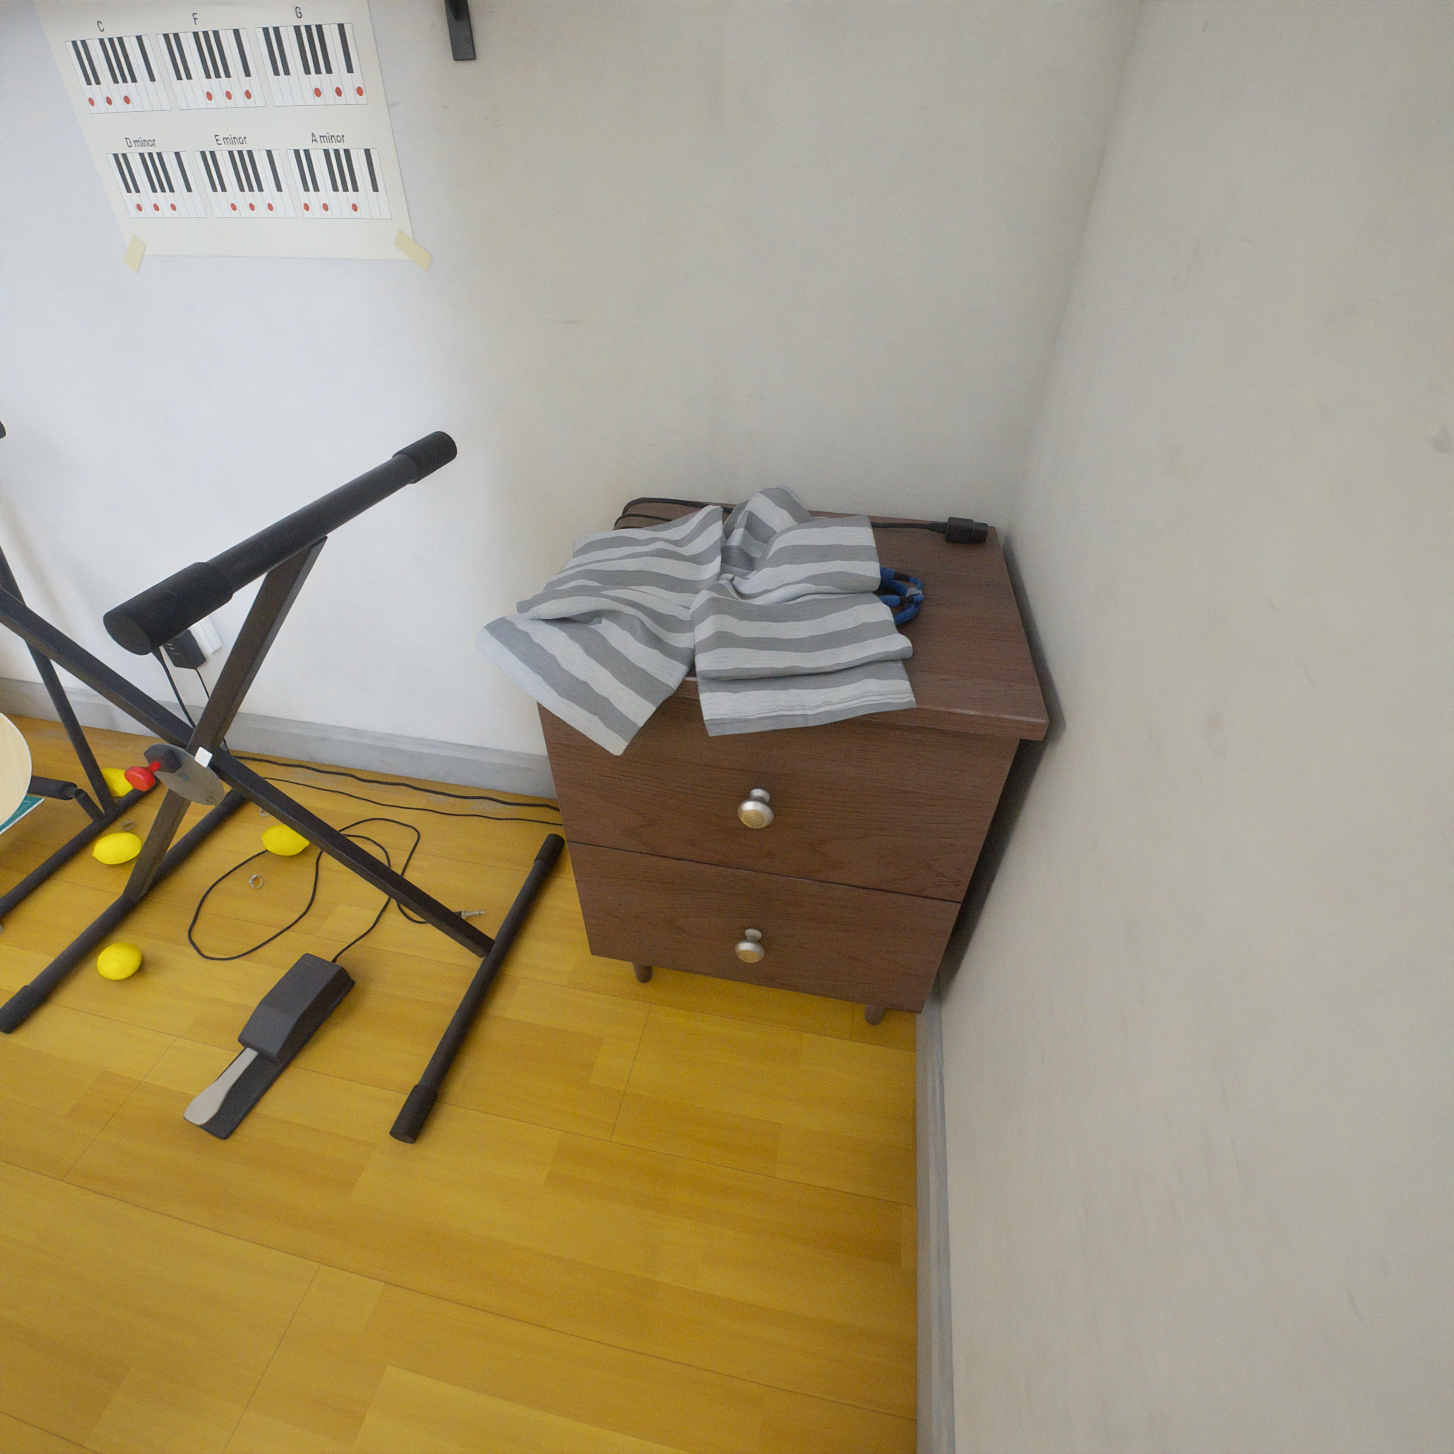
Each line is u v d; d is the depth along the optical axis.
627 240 0.745
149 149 0.768
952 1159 0.727
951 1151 0.736
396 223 0.774
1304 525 0.284
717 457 0.877
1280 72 0.332
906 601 0.636
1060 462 0.662
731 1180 0.822
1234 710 0.320
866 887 0.720
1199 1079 0.308
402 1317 0.711
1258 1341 0.243
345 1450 0.627
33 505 1.141
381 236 0.785
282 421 0.958
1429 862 0.203
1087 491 0.572
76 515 1.137
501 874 1.185
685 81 0.651
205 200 0.793
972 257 0.696
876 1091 0.906
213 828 1.243
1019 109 0.618
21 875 1.162
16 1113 0.856
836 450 0.843
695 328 0.788
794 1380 0.677
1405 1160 0.196
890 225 0.693
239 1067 0.881
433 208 0.759
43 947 1.052
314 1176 0.815
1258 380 0.330
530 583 1.050
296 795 1.330
